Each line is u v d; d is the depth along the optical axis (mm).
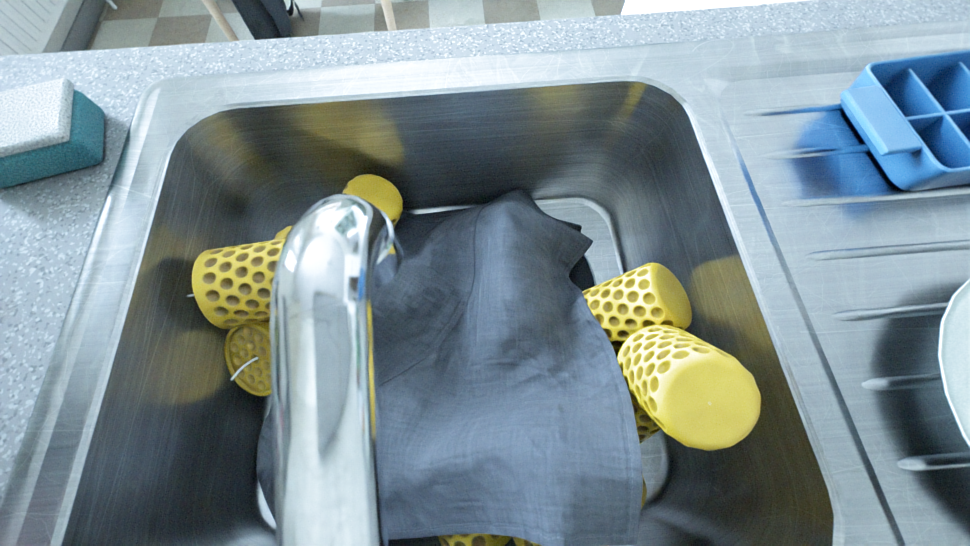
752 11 365
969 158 272
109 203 292
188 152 331
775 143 312
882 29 347
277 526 78
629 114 366
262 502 367
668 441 376
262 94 333
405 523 275
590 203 484
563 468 217
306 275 80
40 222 291
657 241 377
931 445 228
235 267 295
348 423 79
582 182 461
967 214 285
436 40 358
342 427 78
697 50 343
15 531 213
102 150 311
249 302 301
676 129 337
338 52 355
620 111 366
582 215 479
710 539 270
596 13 1706
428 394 327
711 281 303
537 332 325
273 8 1449
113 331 256
